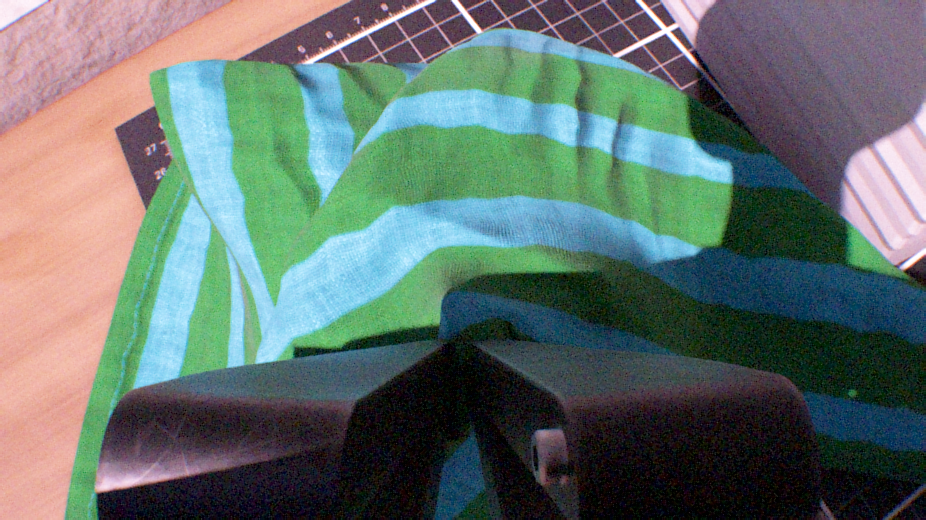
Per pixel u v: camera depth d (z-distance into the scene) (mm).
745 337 164
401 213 142
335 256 139
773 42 175
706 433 53
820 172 178
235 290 182
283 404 56
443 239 140
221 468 52
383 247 140
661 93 173
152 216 205
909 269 187
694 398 55
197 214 203
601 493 51
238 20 236
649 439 52
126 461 52
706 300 164
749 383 56
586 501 51
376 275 138
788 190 165
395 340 135
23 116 239
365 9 229
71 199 215
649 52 217
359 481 58
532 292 131
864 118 152
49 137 225
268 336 142
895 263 182
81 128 225
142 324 196
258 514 51
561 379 66
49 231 211
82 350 197
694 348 153
